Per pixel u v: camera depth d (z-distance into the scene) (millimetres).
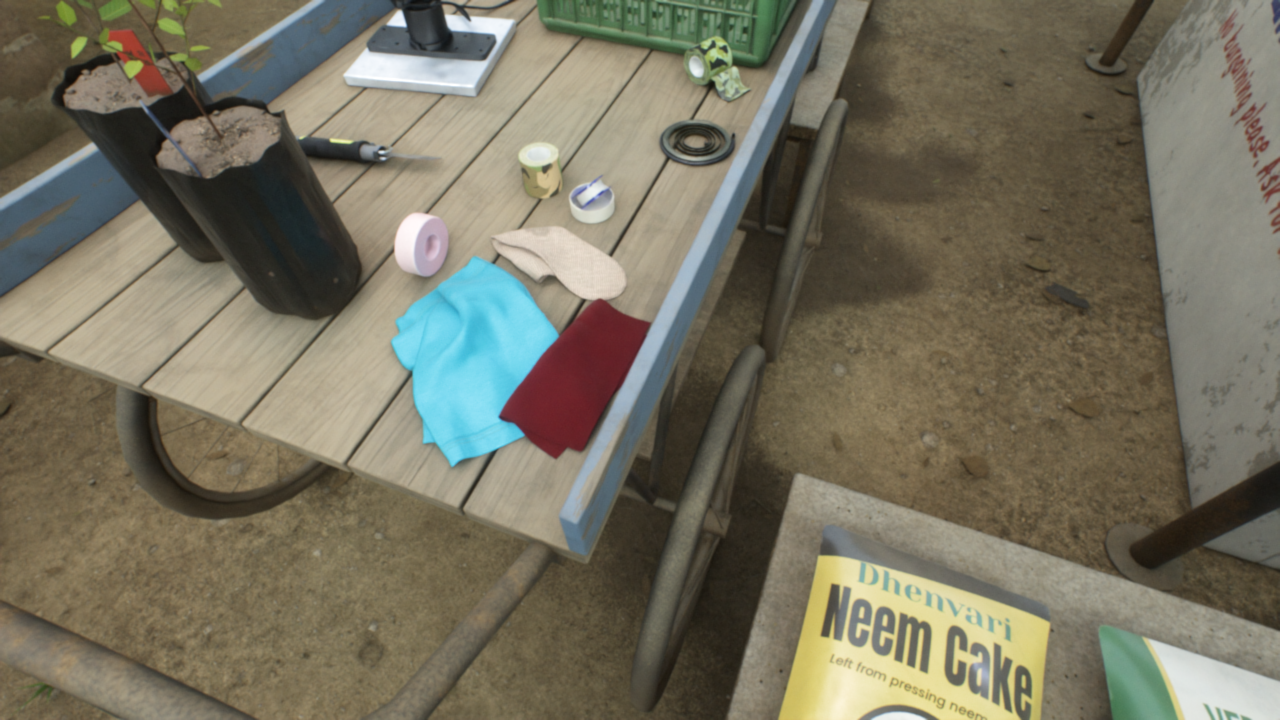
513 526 562
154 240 786
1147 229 1894
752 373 897
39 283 743
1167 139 1979
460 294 675
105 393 1579
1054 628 770
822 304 1728
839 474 1426
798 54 897
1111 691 683
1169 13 2660
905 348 1639
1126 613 781
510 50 1056
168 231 719
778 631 770
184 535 1354
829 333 1669
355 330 698
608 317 695
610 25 1047
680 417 1518
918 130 2207
